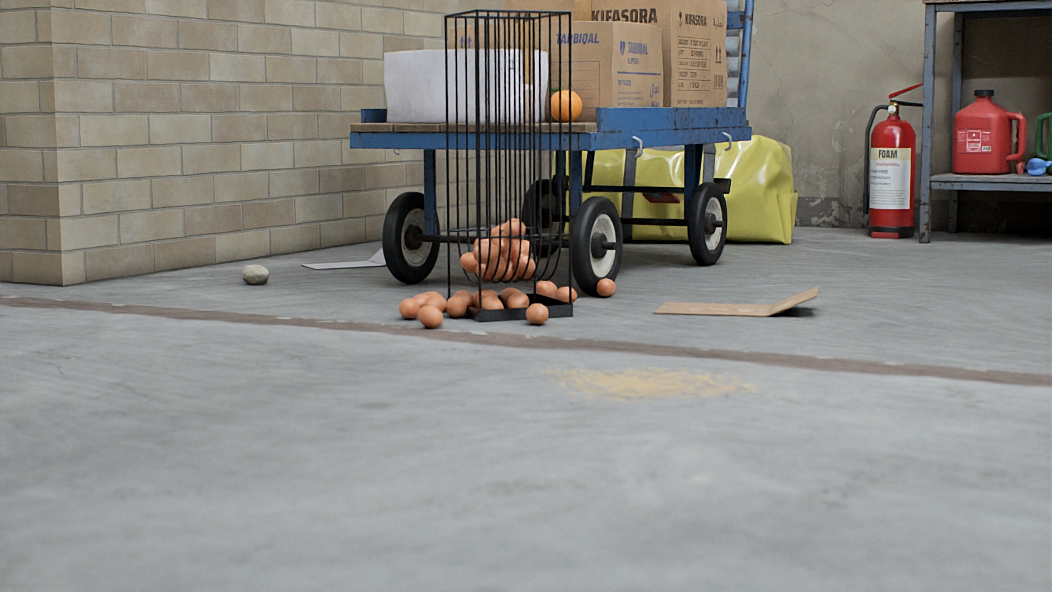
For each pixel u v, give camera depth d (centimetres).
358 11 467.6
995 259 415.4
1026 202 496.7
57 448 188.0
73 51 360.6
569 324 294.1
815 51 525.0
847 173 524.5
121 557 141.8
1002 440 189.6
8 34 360.8
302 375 238.9
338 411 210.2
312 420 204.1
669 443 188.9
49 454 184.7
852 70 519.5
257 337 279.3
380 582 133.9
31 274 366.3
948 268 392.8
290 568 138.1
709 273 383.9
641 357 254.5
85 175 366.3
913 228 486.8
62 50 357.4
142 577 135.7
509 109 294.8
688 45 384.0
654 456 181.9
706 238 404.1
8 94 363.1
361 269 398.1
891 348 262.6
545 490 165.9
